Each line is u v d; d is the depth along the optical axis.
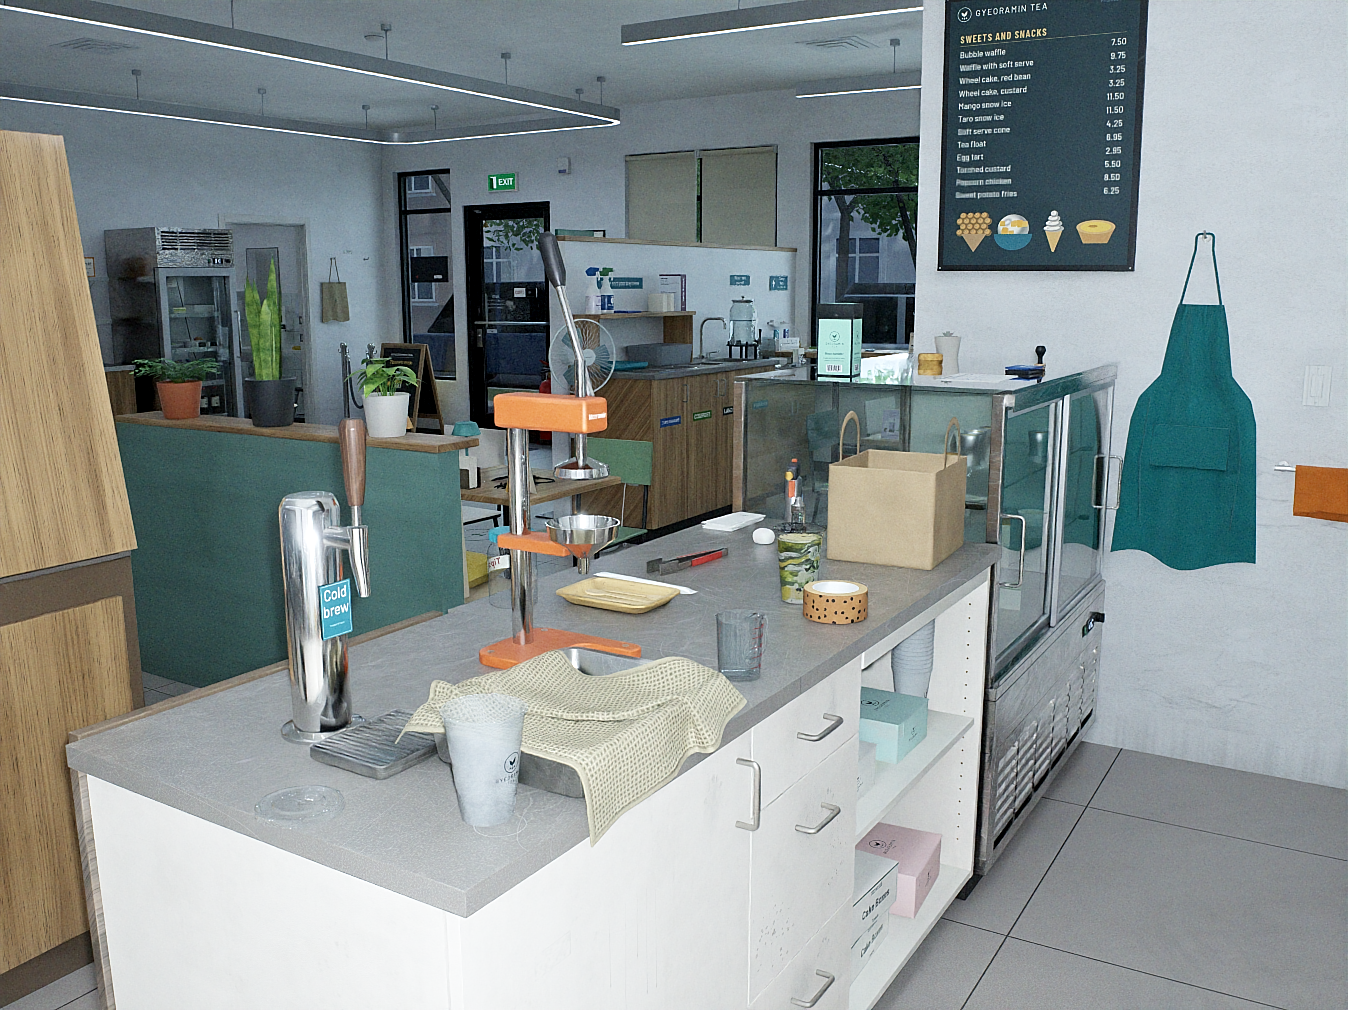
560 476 1.715
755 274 8.648
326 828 1.255
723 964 1.669
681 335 7.576
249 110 9.862
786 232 9.195
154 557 4.372
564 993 1.327
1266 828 3.199
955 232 3.773
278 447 3.898
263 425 3.967
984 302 3.783
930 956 2.607
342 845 1.217
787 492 2.721
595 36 7.046
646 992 1.487
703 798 1.567
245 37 5.838
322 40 7.065
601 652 1.653
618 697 1.559
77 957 2.529
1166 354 3.485
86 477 2.446
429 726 1.385
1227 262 3.385
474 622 2.028
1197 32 3.324
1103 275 3.576
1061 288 3.648
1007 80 3.608
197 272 8.886
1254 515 3.423
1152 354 3.538
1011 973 2.536
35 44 6.955
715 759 1.585
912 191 8.678
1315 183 3.230
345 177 10.932
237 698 1.651
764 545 2.621
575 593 2.177
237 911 1.351
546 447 10.776
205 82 8.450
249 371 12.400
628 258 7.229
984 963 2.576
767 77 8.479
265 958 1.337
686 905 1.556
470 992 1.180
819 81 7.416
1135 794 3.432
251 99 9.277
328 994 1.285
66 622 2.409
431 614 2.059
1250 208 3.329
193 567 4.253
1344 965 2.532
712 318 7.752
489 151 10.591
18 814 2.347
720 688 1.519
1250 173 3.314
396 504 3.648
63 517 2.397
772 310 8.935
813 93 7.451
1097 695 3.794
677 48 7.421
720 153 9.357
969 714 2.695
